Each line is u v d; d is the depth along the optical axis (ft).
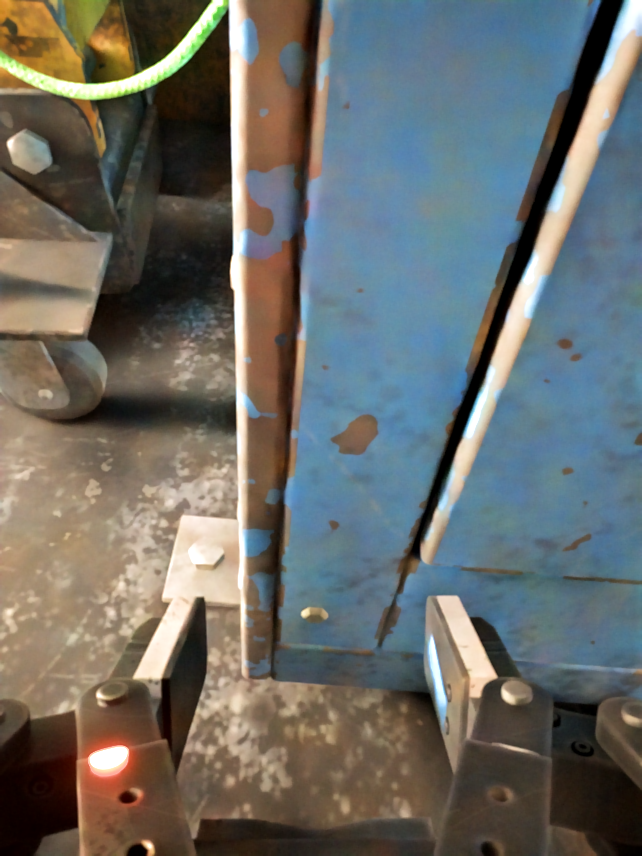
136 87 0.966
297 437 0.491
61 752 0.327
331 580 0.651
